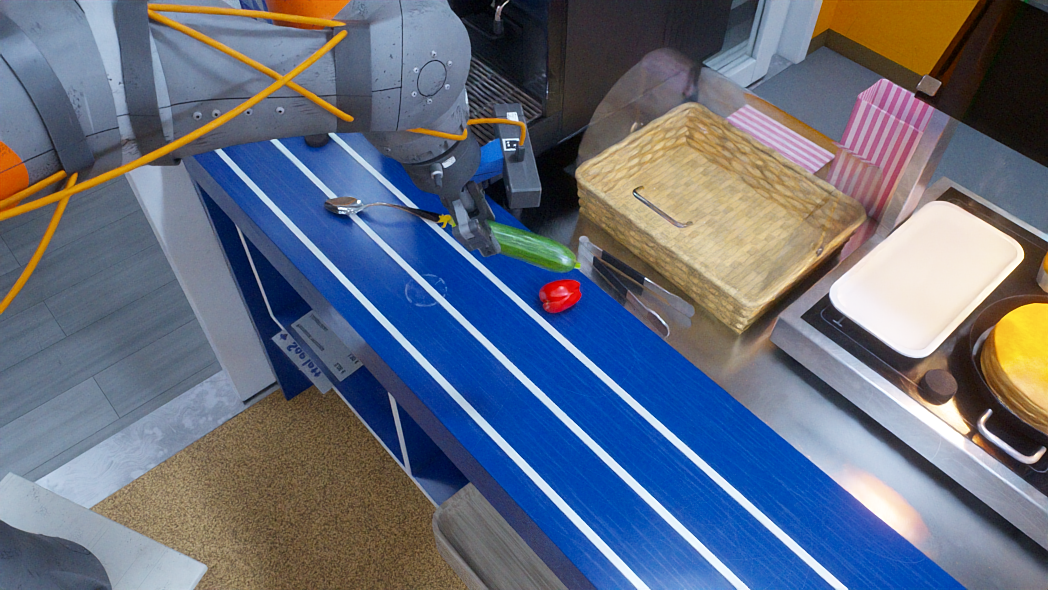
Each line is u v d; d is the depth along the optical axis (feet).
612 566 3.276
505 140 2.626
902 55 10.219
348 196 4.621
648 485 3.507
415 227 4.474
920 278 3.986
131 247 8.413
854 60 10.758
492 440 3.634
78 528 3.492
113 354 7.549
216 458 6.885
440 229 4.457
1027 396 3.376
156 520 6.523
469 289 4.195
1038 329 3.597
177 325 7.778
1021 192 9.196
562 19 3.929
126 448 6.919
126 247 8.411
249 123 1.857
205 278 6.061
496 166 2.624
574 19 3.973
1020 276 4.028
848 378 3.713
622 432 3.672
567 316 4.093
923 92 3.126
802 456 3.610
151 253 8.364
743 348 4.066
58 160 1.636
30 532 3.477
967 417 3.499
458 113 2.347
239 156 4.823
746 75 10.137
